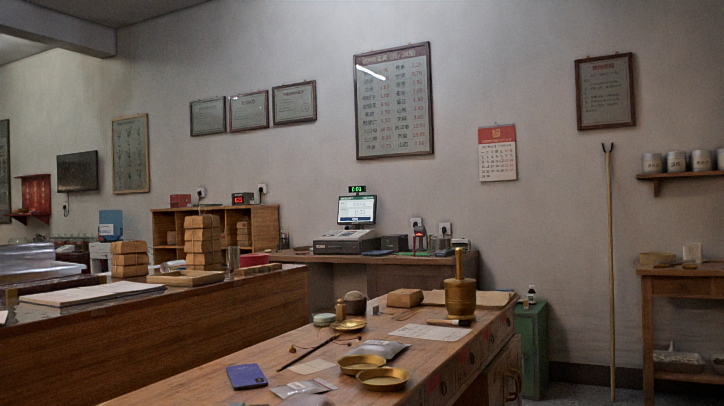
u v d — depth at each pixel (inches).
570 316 136.47
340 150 168.33
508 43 143.19
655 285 112.22
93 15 201.99
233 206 170.25
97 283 81.06
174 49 202.69
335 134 169.13
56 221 239.86
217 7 192.17
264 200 182.75
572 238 136.10
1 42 226.80
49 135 241.89
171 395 41.41
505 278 144.34
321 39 171.24
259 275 86.17
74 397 56.67
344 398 39.81
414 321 65.49
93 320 59.22
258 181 183.90
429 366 47.01
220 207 172.87
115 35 218.69
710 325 121.59
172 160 203.62
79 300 62.59
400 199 158.78
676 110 124.54
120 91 217.78
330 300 168.40
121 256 87.60
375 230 162.82
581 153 134.84
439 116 152.74
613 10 130.72
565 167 136.72
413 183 156.76
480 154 146.79
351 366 47.39
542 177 139.48
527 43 140.82
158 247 187.54
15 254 136.37
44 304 62.19
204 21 195.23
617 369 131.14
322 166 171.55
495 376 65.98
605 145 132.13
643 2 127.47
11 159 257.51
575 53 135.16
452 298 64.14
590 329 134.19
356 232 150.76
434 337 57.20
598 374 133.26
